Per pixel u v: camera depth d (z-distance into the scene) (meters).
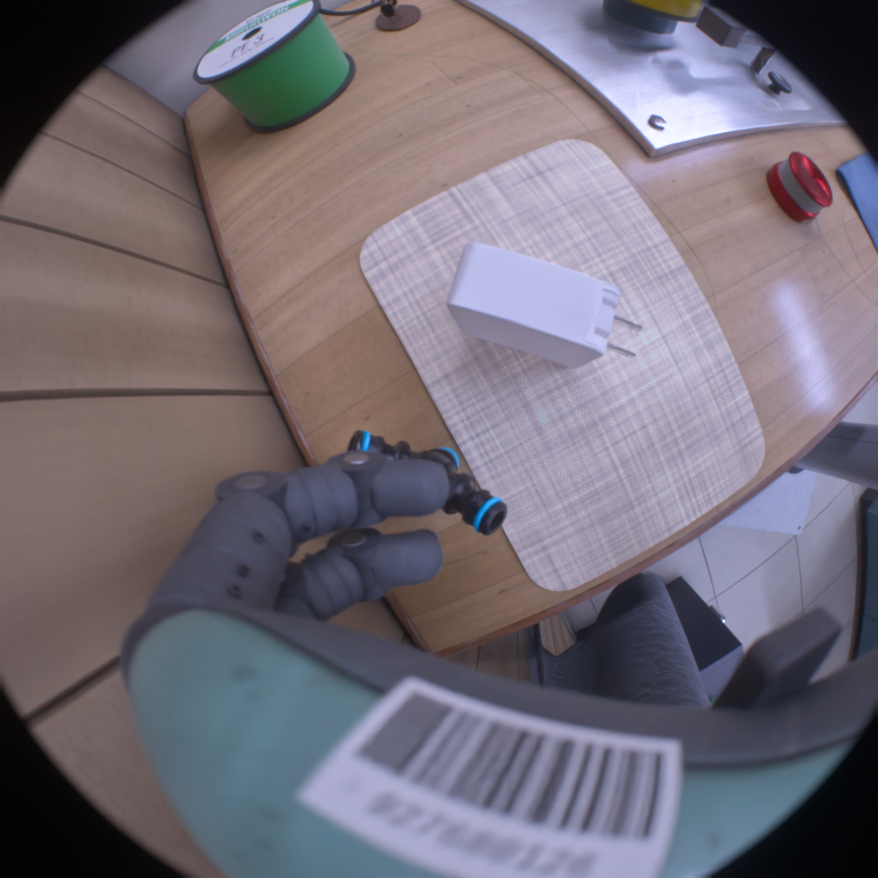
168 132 0.204
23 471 0.062
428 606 0.227
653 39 0.144
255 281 0.226
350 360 0.220
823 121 0.115
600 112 0.178
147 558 0.101
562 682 0.469
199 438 0.157
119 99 0.125
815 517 0.896
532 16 0.159
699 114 0.153
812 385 0.173
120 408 0.115
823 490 0.881
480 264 0.137
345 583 0.109
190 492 0.138
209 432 0.166
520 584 0.217
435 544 0.123
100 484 0.094
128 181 0.145
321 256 0.217
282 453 0.221
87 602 0.069
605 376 0.196
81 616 0.064
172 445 0.138
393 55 0.193
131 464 0.112
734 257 0.176
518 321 0.137
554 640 0.717
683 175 0.174
